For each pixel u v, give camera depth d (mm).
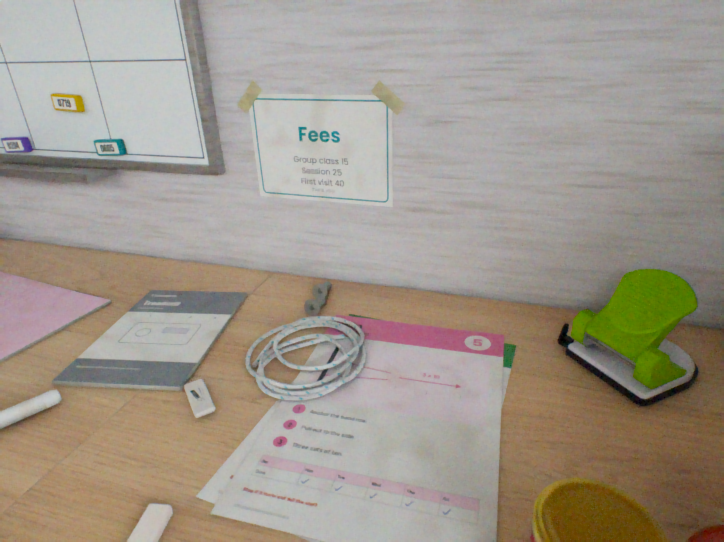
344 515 372
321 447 435
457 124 599
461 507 375
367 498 385
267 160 704
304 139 671
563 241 618
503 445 432
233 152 719
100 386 525
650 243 586
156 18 654
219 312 650
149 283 750
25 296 714
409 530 359
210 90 683
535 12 525
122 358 563
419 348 566
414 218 670
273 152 695
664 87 516
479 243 655
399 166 646
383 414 470
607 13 505
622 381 486
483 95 576
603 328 503
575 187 586
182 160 737
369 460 420
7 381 542
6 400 513
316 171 686
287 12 609
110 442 453
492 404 477
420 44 575
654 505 375
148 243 853
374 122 630
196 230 805
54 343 607
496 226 638
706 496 381
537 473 404
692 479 395
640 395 469
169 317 643
